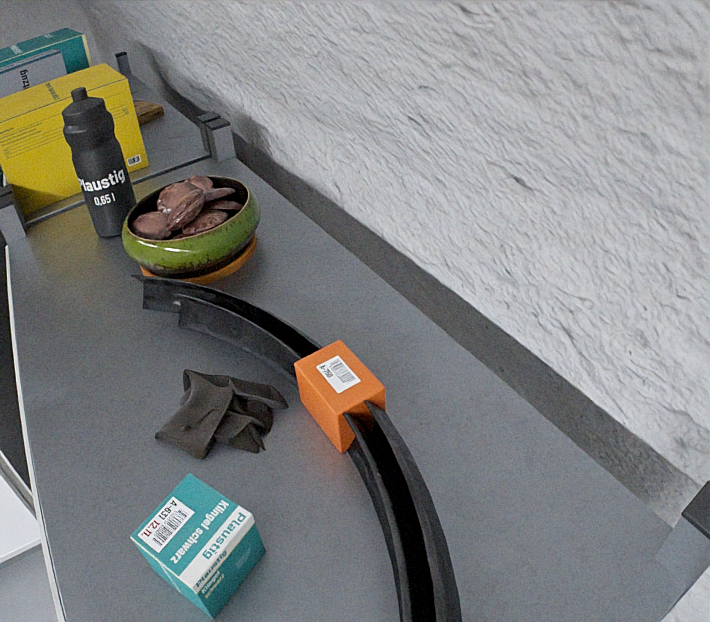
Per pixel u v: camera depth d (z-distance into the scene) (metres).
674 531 0.316
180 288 0.595
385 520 0.383
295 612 0.338
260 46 0.731
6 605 1.565
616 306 0.434
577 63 0.264
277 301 0.602
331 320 0.570
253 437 0.452
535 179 0.417
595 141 0.309
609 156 0.309
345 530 0.385
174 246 0.591
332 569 0.361
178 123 1.110
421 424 0.457
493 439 0.438
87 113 0.643
